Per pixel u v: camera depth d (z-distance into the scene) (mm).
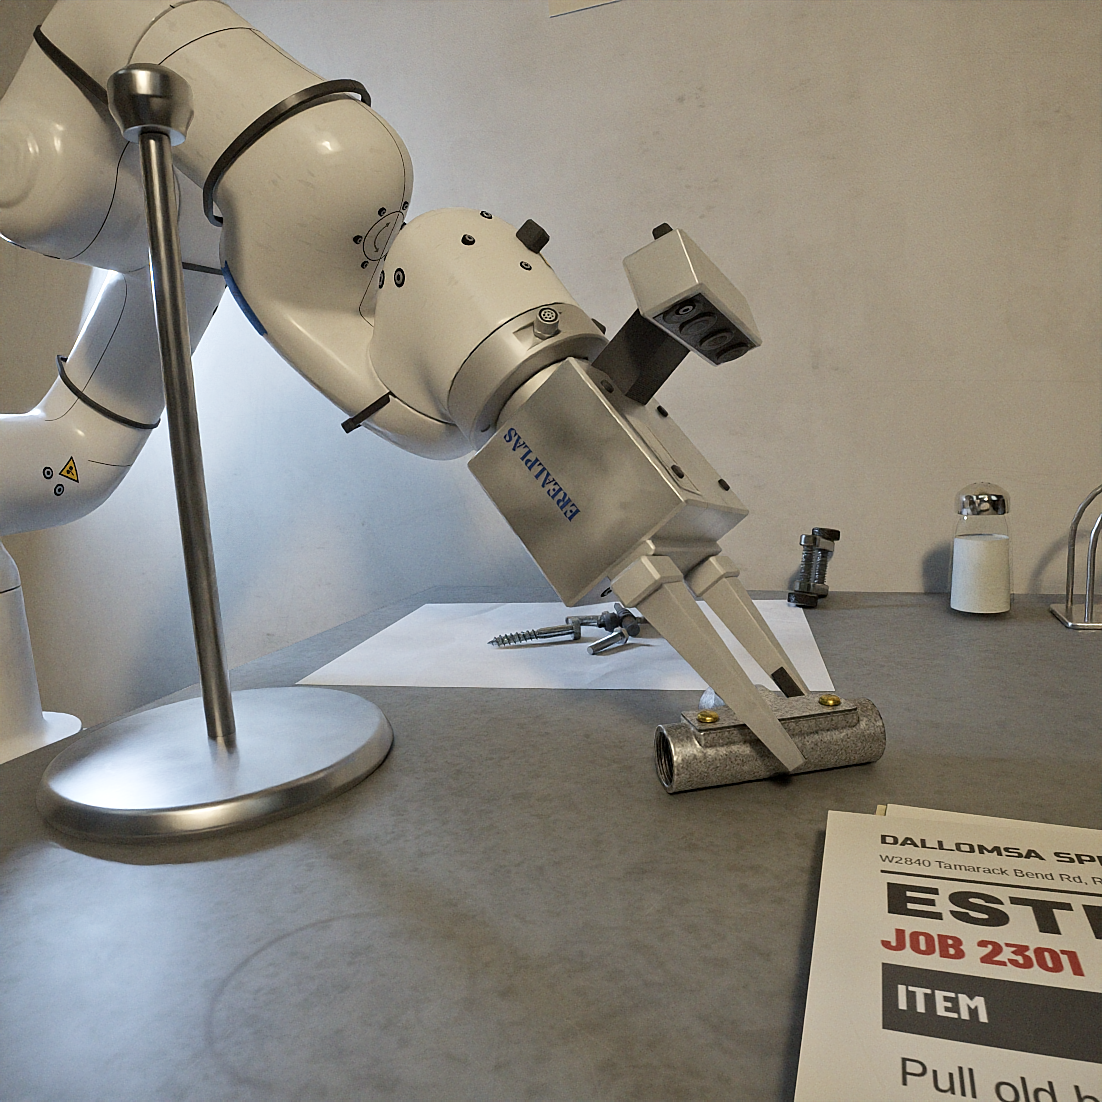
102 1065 171
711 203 618
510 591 691
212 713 335
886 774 296
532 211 669
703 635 276
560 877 241
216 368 811
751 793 289
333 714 363
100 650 940
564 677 439
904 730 337
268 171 345
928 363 582
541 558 307
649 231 638
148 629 905
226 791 286
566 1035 176
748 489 643
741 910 219
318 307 389
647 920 217
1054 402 557
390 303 357
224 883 247
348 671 474
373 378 380
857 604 568
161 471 860
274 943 215
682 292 279
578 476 299
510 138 665
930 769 298
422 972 200
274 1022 184
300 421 785
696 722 292
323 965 205
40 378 905
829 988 165
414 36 680
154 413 546
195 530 324
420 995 192
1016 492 575
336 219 354
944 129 553
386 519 768
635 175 634
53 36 360
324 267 372
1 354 923
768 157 598
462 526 740
